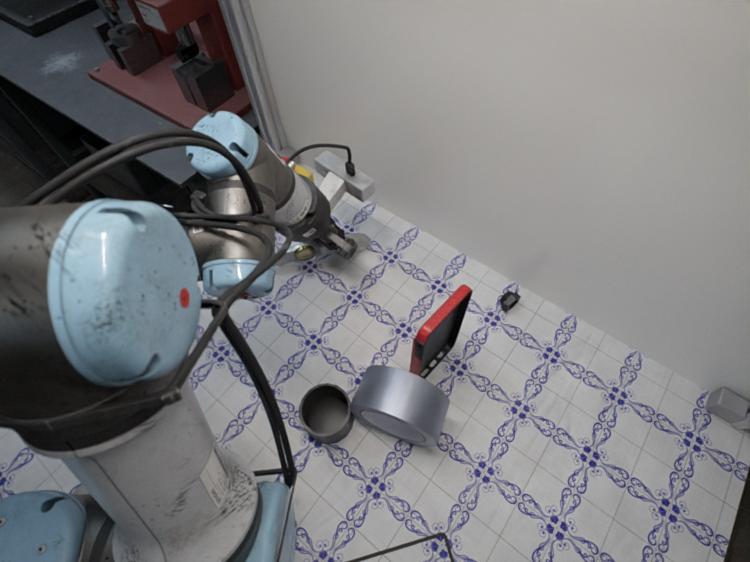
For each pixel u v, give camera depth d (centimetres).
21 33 117.0
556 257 53.3
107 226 14.3
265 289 36.2
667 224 40.6
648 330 52.1
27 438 16.7
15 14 115.9
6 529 27.3
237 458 29.5
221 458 25.5
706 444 49.5
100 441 17.2
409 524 45.8
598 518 45.7
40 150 180.8
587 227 46.9
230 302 21.9
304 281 63.5
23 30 116.4
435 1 39.7
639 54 32.3
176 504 22.0
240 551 26.0
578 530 45.1
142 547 23.2
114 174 159.4
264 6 55.0
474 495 47.2
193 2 77.9
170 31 77.0
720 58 29.4
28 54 110.8
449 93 46.1
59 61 108.5
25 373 14.4
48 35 116.0
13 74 105.7
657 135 35.6
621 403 52.3
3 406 15.4
